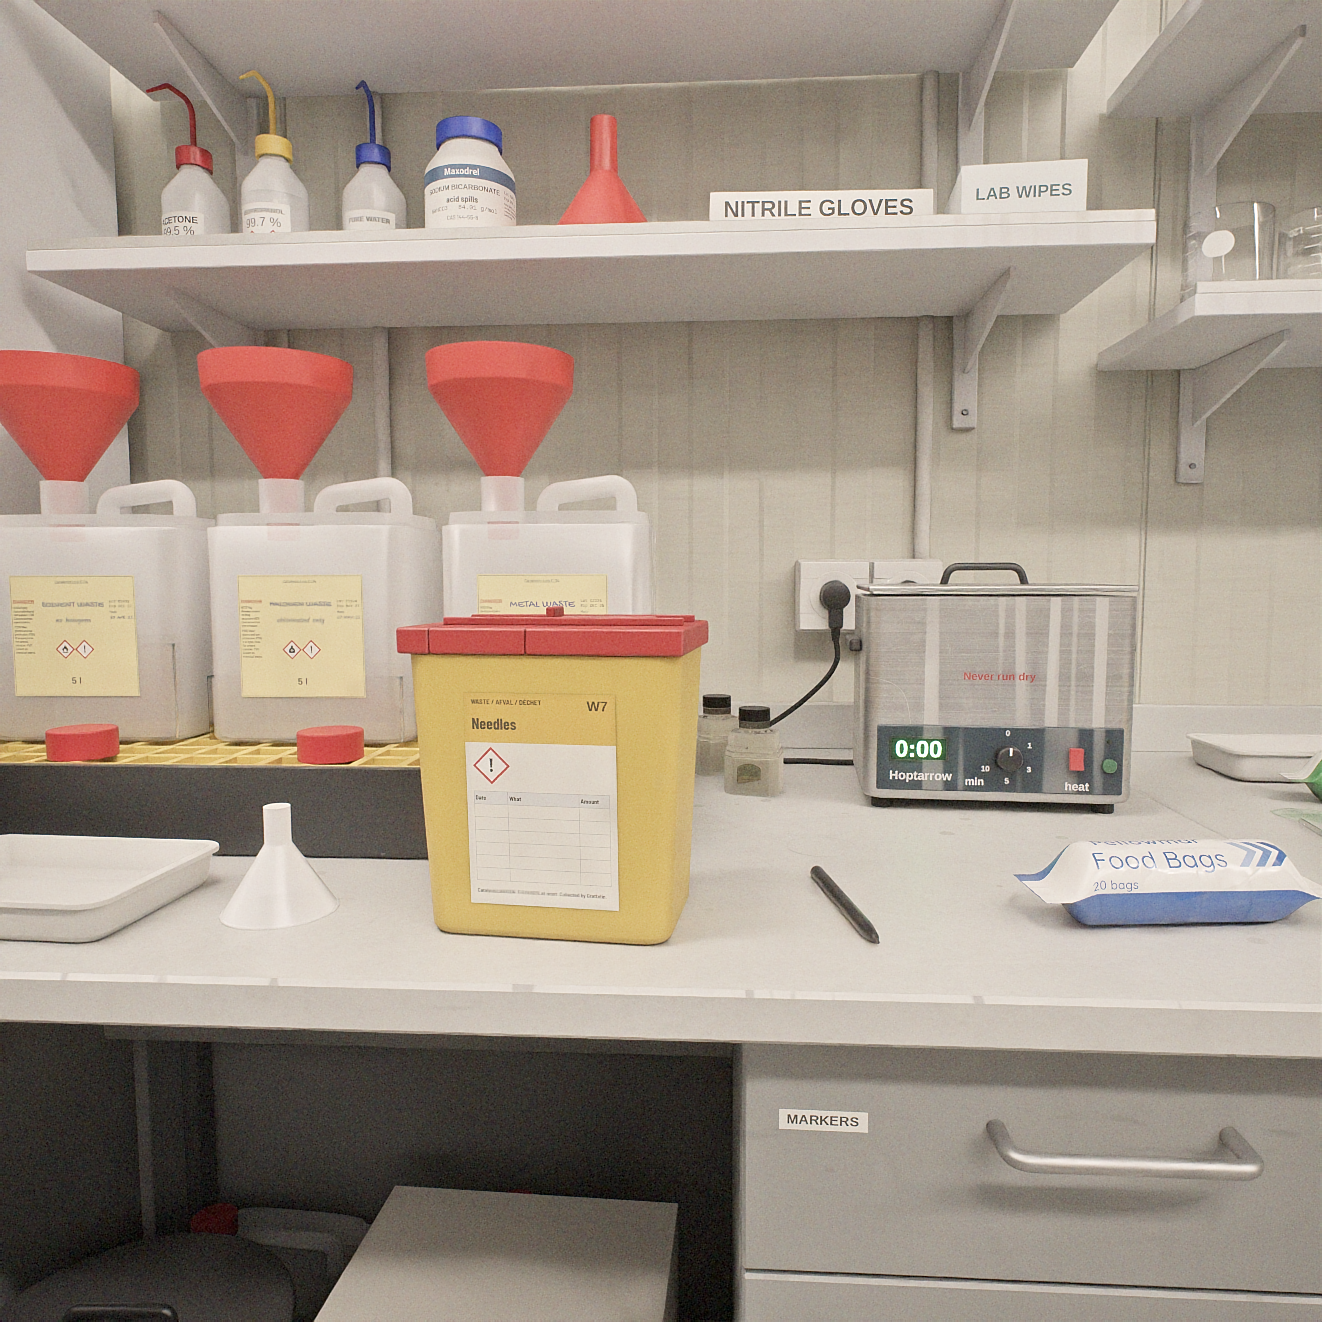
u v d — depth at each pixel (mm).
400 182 1223
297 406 877
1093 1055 531
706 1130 1282
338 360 896
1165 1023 497
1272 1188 531
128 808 759
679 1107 1282
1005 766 866
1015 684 876
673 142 1197
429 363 866
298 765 775
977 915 625
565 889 573
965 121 1161
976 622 876
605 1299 809
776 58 1123
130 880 694
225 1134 1328
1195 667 1209
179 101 1232
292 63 1131
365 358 1244
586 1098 1289
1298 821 862
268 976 532
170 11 1026
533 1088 1293
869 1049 539
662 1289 821
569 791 565
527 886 577
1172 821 863
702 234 952
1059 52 1112
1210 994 506
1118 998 501
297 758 792
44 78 1068
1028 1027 502
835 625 1155
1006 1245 544
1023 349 1190
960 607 877
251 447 894
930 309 1151
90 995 535
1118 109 1126
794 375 1211
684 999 513
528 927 582
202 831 758
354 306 1131
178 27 1056
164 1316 856
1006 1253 544
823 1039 510
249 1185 1332
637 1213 919
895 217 940
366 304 1123
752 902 651
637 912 568
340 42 1087
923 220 939
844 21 1049
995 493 1207
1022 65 1140
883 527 1220
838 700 1242
